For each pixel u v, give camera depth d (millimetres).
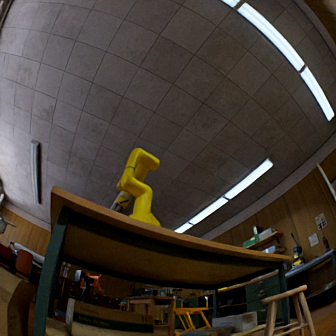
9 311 269
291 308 1731
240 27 1579
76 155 3148
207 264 975
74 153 3114
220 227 4681
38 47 1638
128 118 2619
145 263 979
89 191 3898
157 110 2523
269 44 1667
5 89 1996
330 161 2447
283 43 1543
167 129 2746
